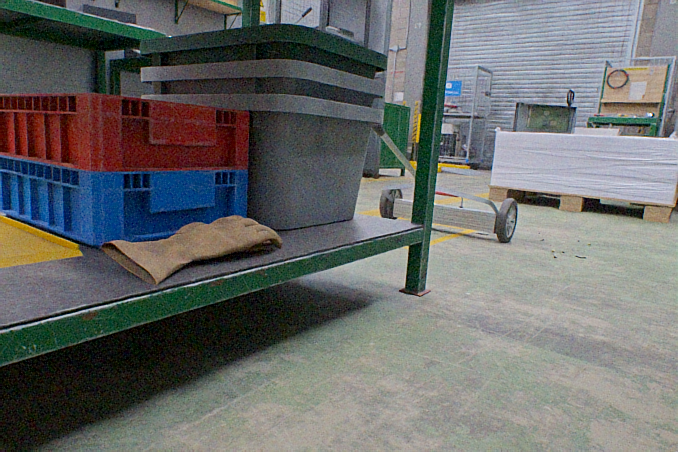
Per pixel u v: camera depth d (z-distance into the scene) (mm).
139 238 728
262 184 929
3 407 590
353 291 1136
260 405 631
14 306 471
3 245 684
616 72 5472
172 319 898
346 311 1000
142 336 817
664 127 6594
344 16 4810
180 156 788
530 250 1747
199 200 809
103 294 520
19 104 796
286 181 906
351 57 942
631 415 665
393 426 603
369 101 1064
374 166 4747
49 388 639
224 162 865
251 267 673
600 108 5603
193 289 594
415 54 8962
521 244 1850
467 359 809
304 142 911
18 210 847
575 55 7482
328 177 1001
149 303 546
